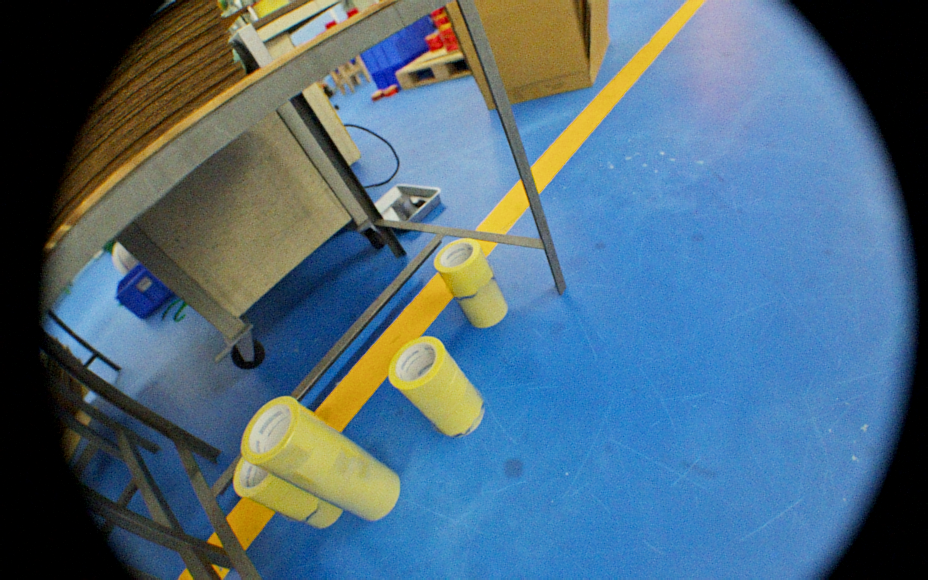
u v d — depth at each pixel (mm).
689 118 1201
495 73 567
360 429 850
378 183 1777
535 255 1024
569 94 1693
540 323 860
